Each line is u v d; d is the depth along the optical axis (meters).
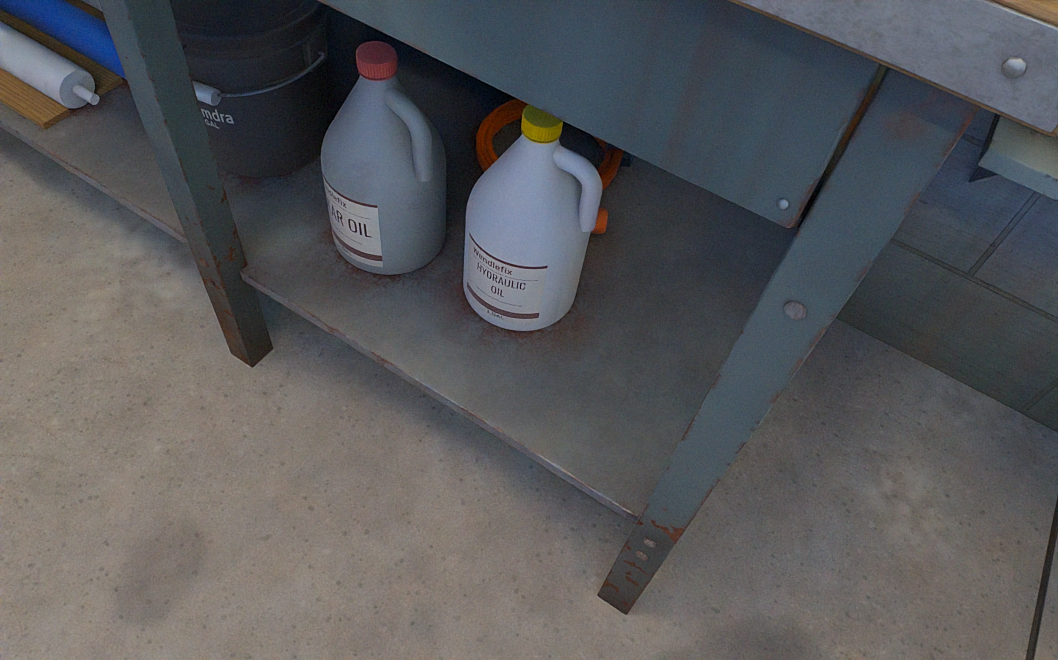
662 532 0.783
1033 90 0.280
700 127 0.424
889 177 0.392
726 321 1.042
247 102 1.000
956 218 1.084
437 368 0.951
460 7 0.461
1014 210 1.029
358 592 0.975
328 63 1.293
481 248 0.895
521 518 1.054
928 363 1.280
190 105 0.801
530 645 0.957
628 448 0.910
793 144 0.400
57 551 0.967
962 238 1.099
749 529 1.079
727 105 0.406
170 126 0.792
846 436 1.186
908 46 0.295
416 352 0.962
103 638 0.912
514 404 0.930
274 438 1.090
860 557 1.070
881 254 1.191
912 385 1.258
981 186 1.033
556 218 0.857
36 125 1.139
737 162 0.426
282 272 1.018
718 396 0.585
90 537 0.982
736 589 1.026
